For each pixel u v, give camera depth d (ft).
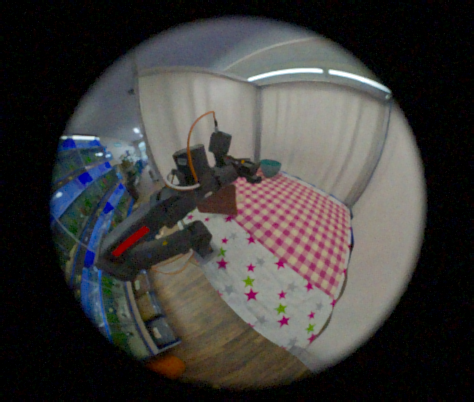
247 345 0.873
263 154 3.044
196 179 0.493
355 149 0.926
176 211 0.531
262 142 2.778
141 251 0.497
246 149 2.888
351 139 0.874
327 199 1.771
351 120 0.641
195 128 1.590
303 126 1.613
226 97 1.475
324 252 0.943
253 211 1.630
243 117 2.120
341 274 0.625
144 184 9.266
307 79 0.638
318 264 0.848
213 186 0.638
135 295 1.267
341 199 1.670
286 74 1.939
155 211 0.422
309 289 0.654
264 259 1.034
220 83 1.138
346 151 1.107
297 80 0.799
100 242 0.210
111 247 0.240
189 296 2.174
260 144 2.895
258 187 2.165
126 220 0.374
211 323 1.511
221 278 0.883
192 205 0.562
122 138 7.504
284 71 1.251
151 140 1.110
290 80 0.892
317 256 0.931
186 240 0.729
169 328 0.911
